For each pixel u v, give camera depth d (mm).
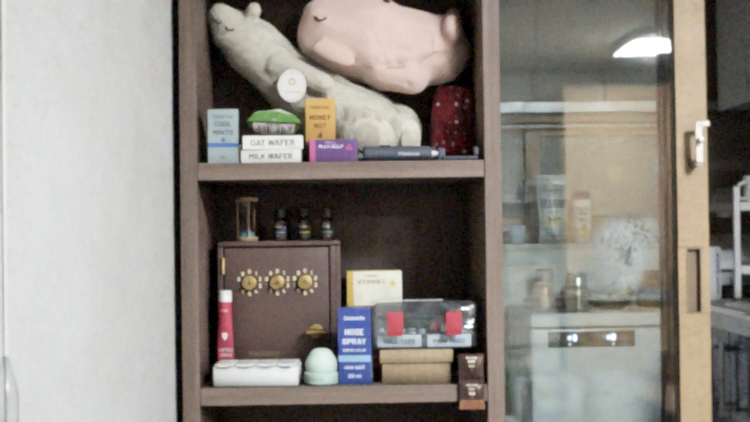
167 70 1942
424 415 2258
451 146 2127
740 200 3802
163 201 1880
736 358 3011
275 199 2256
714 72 4095
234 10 2142
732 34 3809
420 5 2270
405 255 2262
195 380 1967
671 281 2355
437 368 2002
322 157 1993
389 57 2069
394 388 1977
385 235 2261
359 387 1976
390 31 2070
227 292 2074
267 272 2115
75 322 1250
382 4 2090
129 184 1581
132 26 1618
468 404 1970
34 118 1093
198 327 1968
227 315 2073
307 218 2161
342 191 2260
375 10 2076
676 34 2317
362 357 2002
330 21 2073
